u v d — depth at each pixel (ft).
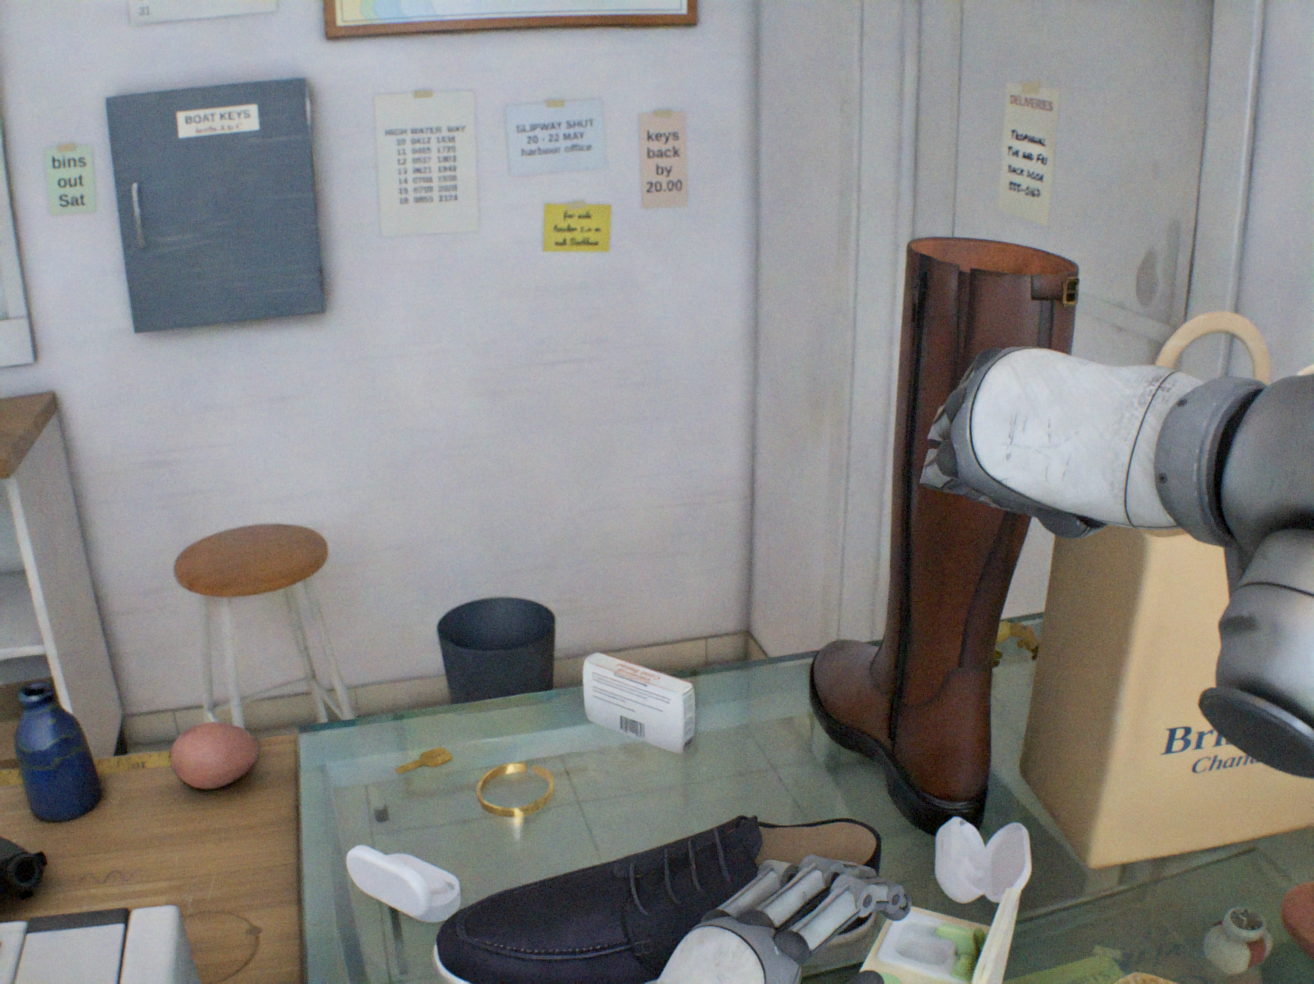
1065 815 2.774
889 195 6.835
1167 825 2.642
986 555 2.505
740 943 1.696
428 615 9.070
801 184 7.617
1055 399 1.496
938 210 6.588
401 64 7.452
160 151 6.946
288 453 8.286
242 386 8.011
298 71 7.293
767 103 7.982
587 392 8.706
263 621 8.728
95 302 7.507
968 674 2.669
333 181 7.639
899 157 6.751
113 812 3.098
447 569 8.962
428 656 9.206
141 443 7.965
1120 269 5.040
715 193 8.362
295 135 7.141
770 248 8.324
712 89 8.055
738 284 8.681
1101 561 2.544
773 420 8.724
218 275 7.352
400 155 7.682
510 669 8.238
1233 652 1.131
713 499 9.324
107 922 2.101
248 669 8.846
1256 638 1.093
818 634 8.352
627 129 8.018
